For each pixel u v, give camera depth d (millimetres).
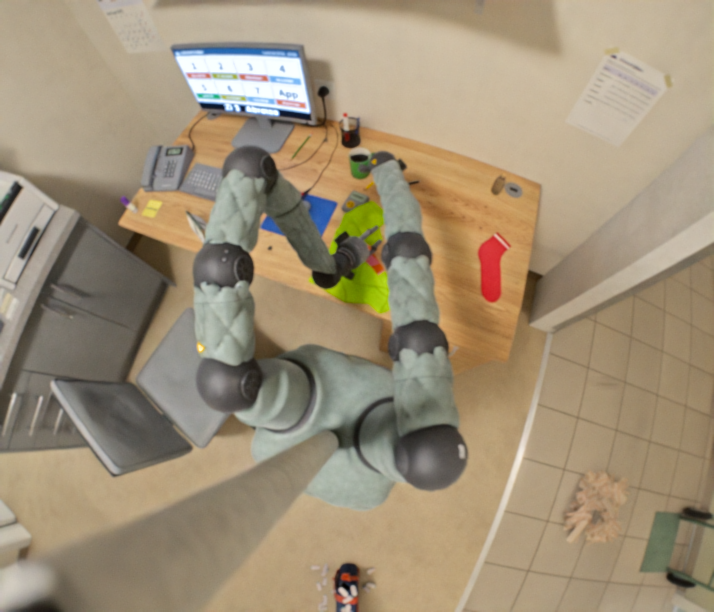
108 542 78
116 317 1407
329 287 813
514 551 1403
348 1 718
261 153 501
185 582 88
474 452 1562
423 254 600
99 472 1505
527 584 1342
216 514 138
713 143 570
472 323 988
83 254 1101
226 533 131
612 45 558
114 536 83
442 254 1052
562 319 1508
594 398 1620
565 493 1480
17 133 879
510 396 1638
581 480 1482
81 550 67
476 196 1118
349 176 1143
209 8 808
